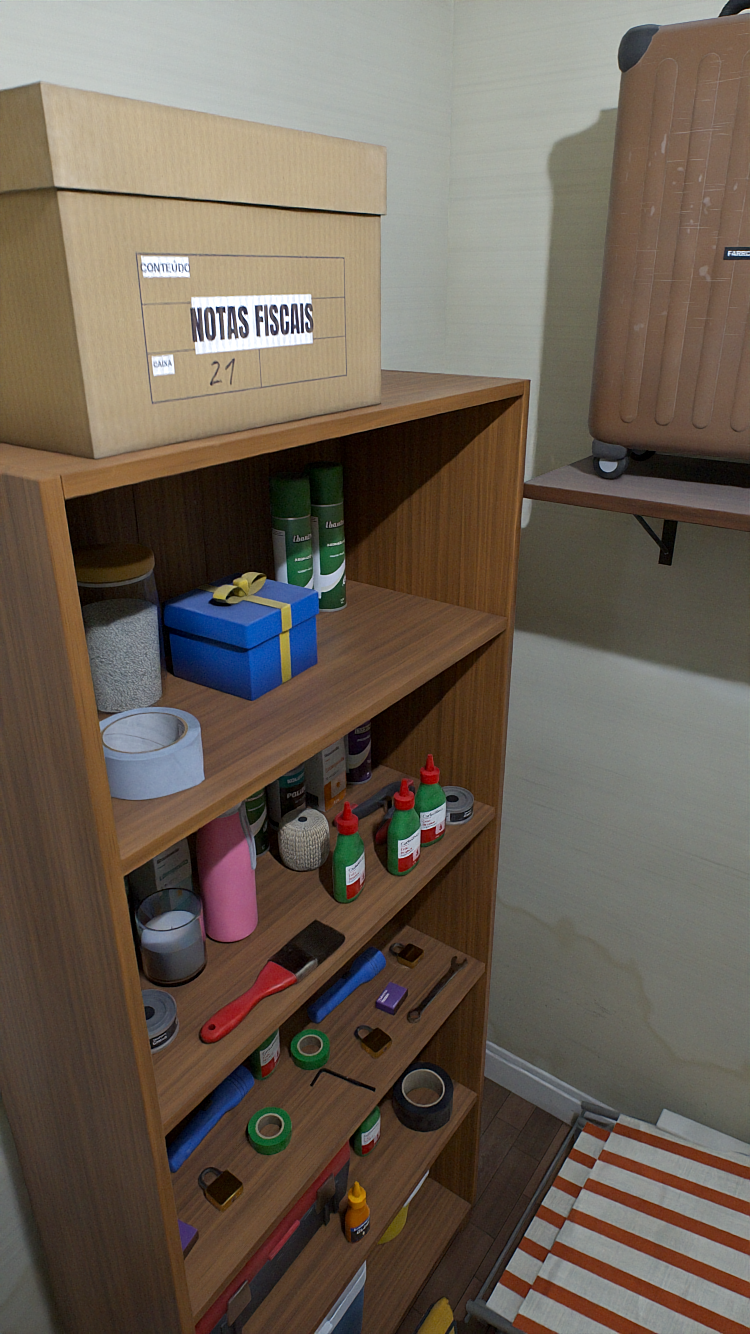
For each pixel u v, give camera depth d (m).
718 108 0.965
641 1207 1.613
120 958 0.757
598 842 1.716
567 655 1.613
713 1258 1.491
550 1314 1.464
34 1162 1.106
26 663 0.675
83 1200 1.041
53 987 0.868
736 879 1.561
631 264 1.070
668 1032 1.774
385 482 1.299
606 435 1.165
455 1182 1.805
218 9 0.996
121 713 0.887
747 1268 1.462
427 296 1.467
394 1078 1.319
